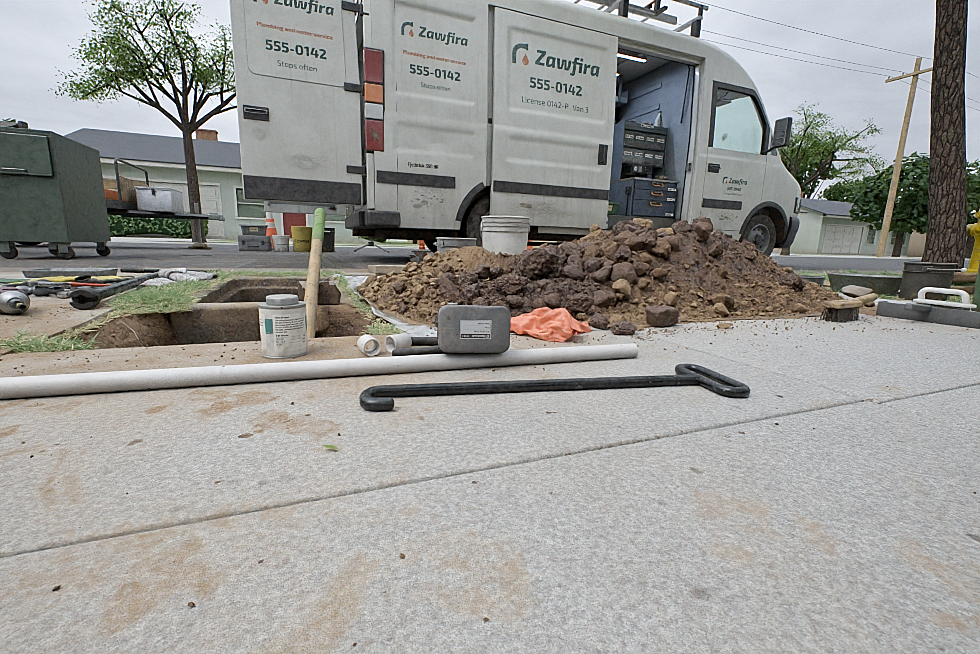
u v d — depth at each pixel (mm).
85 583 258
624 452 441
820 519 340
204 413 507
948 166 3148
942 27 3082
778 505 357
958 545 314
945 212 3195
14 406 512
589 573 277
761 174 5393
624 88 6086
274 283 2230
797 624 244
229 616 239
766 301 1487
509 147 4123
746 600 259
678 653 224
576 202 4494
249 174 3439
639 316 1206
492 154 4090
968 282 2326
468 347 688
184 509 330
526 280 1271
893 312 1417
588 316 1220
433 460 414
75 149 3412
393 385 575
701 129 4929
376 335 943
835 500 367
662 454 439
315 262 1393
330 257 4908
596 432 486
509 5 3931
